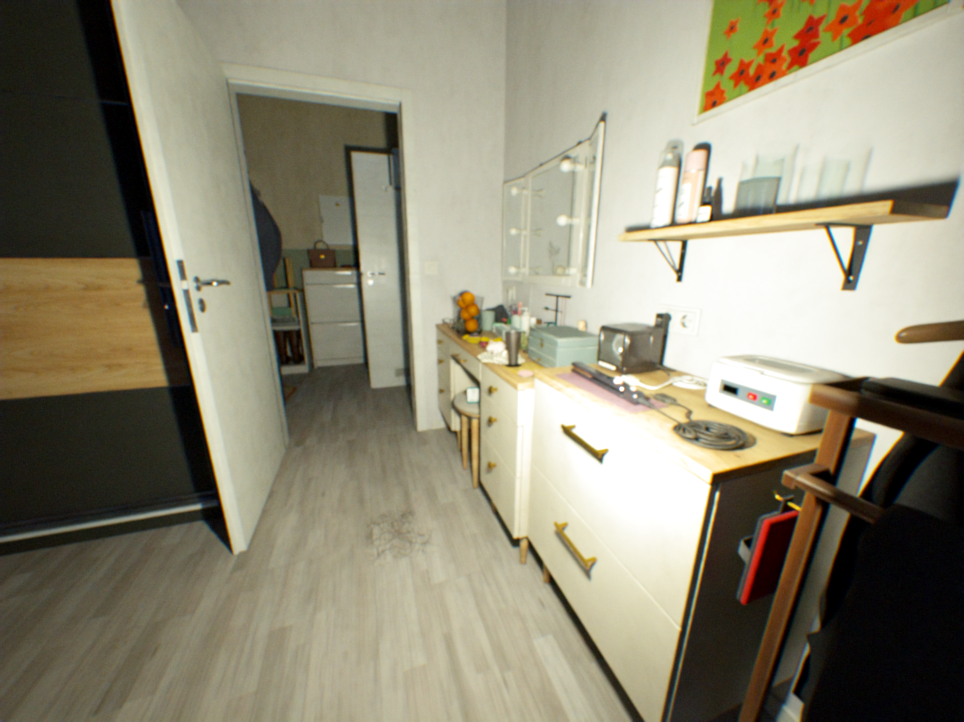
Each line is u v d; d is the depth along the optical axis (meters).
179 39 1.197
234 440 1.388
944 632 0.329
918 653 0.348
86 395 1.350
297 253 3.866
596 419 0.808
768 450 0.602
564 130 1.552
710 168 0.936
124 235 1.267
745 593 0.584
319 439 2.336
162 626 1.111
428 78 1.950
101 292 1.287
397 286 3.148
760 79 0.797
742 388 0.708
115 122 1.185
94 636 1.078
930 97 0.570
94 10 1.104
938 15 0.542
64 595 1.213
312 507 1.672
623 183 1.242
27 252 1.197
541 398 1.059
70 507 1.426
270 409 1.926
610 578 0.807
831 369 0.726
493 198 2.228
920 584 0.341
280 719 0.882
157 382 1.413
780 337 0.812
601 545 0.830
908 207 0.525
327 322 4.125
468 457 2.117
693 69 0.957
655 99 1.083
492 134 2.129
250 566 1.339
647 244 1.163
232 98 1.745
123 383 1.378
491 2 1.951
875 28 0.616
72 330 1.287
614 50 1.227
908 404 0.413
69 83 1.127
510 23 1.949
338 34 1.777
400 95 1.915
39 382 1.295
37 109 1.120
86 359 1.322
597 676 0.978
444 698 0.928
